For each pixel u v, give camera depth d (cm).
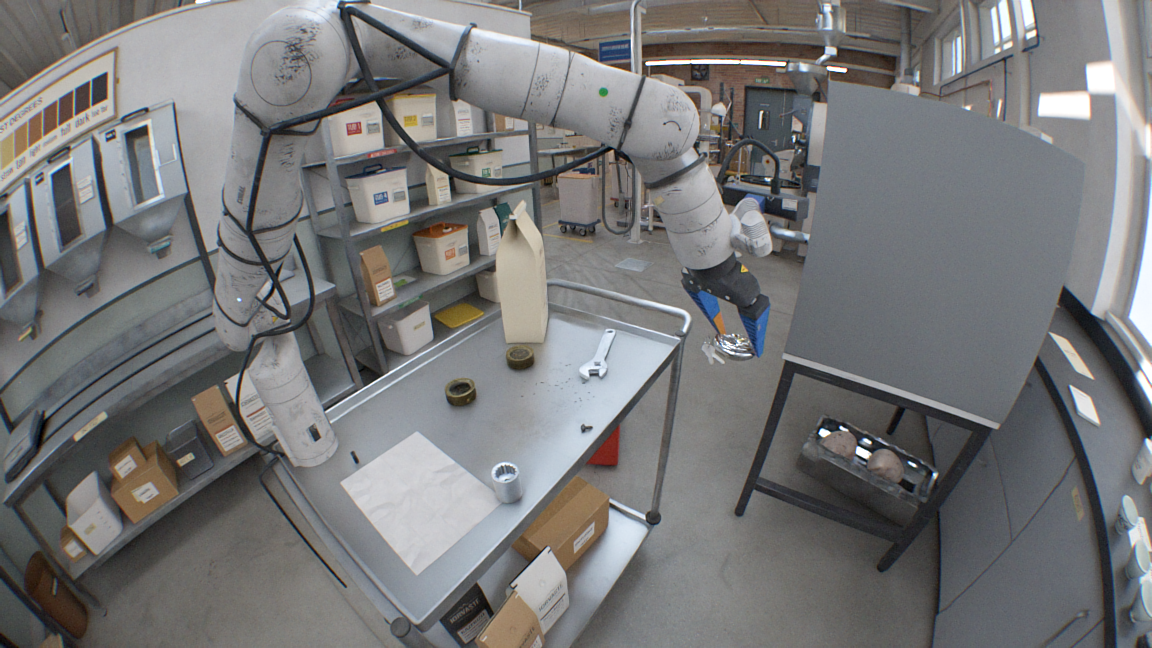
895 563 110.5
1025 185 46.8
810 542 126.8
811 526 132.8
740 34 704.9
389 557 46.5
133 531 91.0
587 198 448.1
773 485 127.9
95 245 75.7
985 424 71.4
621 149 32.2
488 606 92.8
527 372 83.8
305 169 173.8
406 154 227.0
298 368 54.8
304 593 111.8
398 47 26.7
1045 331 53.2
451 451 64.2
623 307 303.8
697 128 30.8
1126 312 50.0
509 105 28.9
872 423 177.5
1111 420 38.6
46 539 57.5
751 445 174.3
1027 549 49.6
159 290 127.9
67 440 63.6
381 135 175.8
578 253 420.2
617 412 68.1
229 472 158.6
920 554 110.3
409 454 63.4
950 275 67.2
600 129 30.8
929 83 371.6
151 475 102.3
